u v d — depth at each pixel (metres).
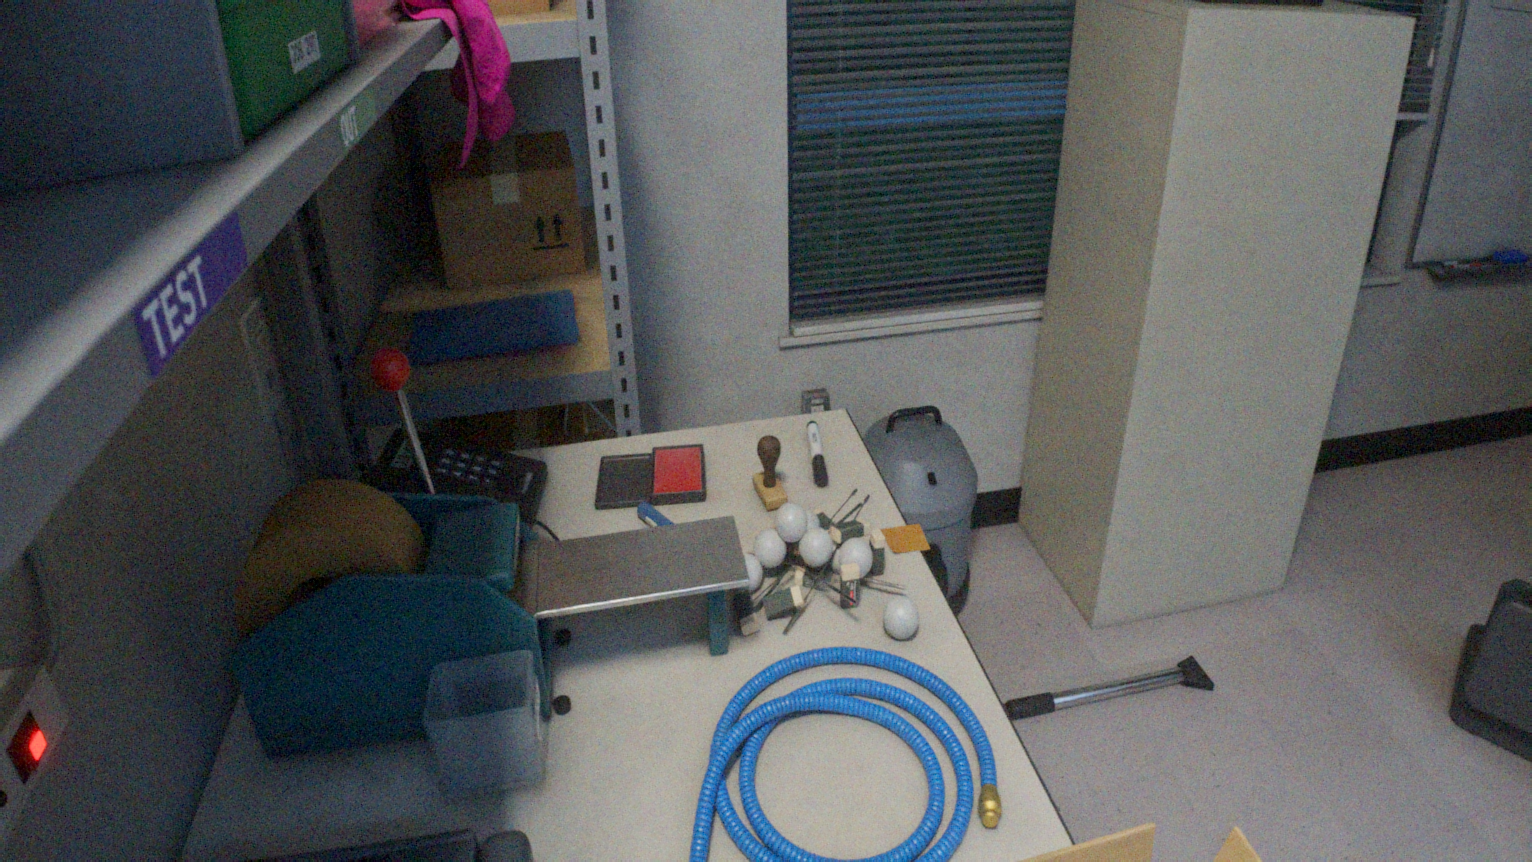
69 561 0.622
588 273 1.663
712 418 2.382
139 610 0.717
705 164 2.100
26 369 0.175
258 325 1.025
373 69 0.490
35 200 0.298
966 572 2.380
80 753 0.608
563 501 1.135
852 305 2.316
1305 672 2.163
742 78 2.035
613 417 2.154
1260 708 2.075
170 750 0.742
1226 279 1.953
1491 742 1.934
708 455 1.219
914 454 2.157
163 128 0.315
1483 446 3.016
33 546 0.564
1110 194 2.036
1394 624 2.287
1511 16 2.331
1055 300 2.348
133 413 0.737
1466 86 2.400
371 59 0.526
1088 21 2.042
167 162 0.320
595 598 0.803
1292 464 2.228
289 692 0.758
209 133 0.320
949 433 2.227
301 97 0.410
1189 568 2.303
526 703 0.812
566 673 0.884
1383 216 2.640
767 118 2.084
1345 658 2.195
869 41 2.050
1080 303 2.222
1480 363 2.883
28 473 0.159
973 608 2.406
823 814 0.743
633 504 1.116
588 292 1.584
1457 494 2.774
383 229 1.703
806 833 0.728
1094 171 2.094
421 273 1.690
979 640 2.304
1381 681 2.121
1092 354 2.189
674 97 2.023
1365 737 1.980
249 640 0.729
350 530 0.738
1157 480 2.155
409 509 0.836
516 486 1.113
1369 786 1.867
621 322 1.299
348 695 0.771
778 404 2.404
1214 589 2.357
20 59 0.293
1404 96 2.489
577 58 1.946
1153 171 1.861
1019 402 2.558
